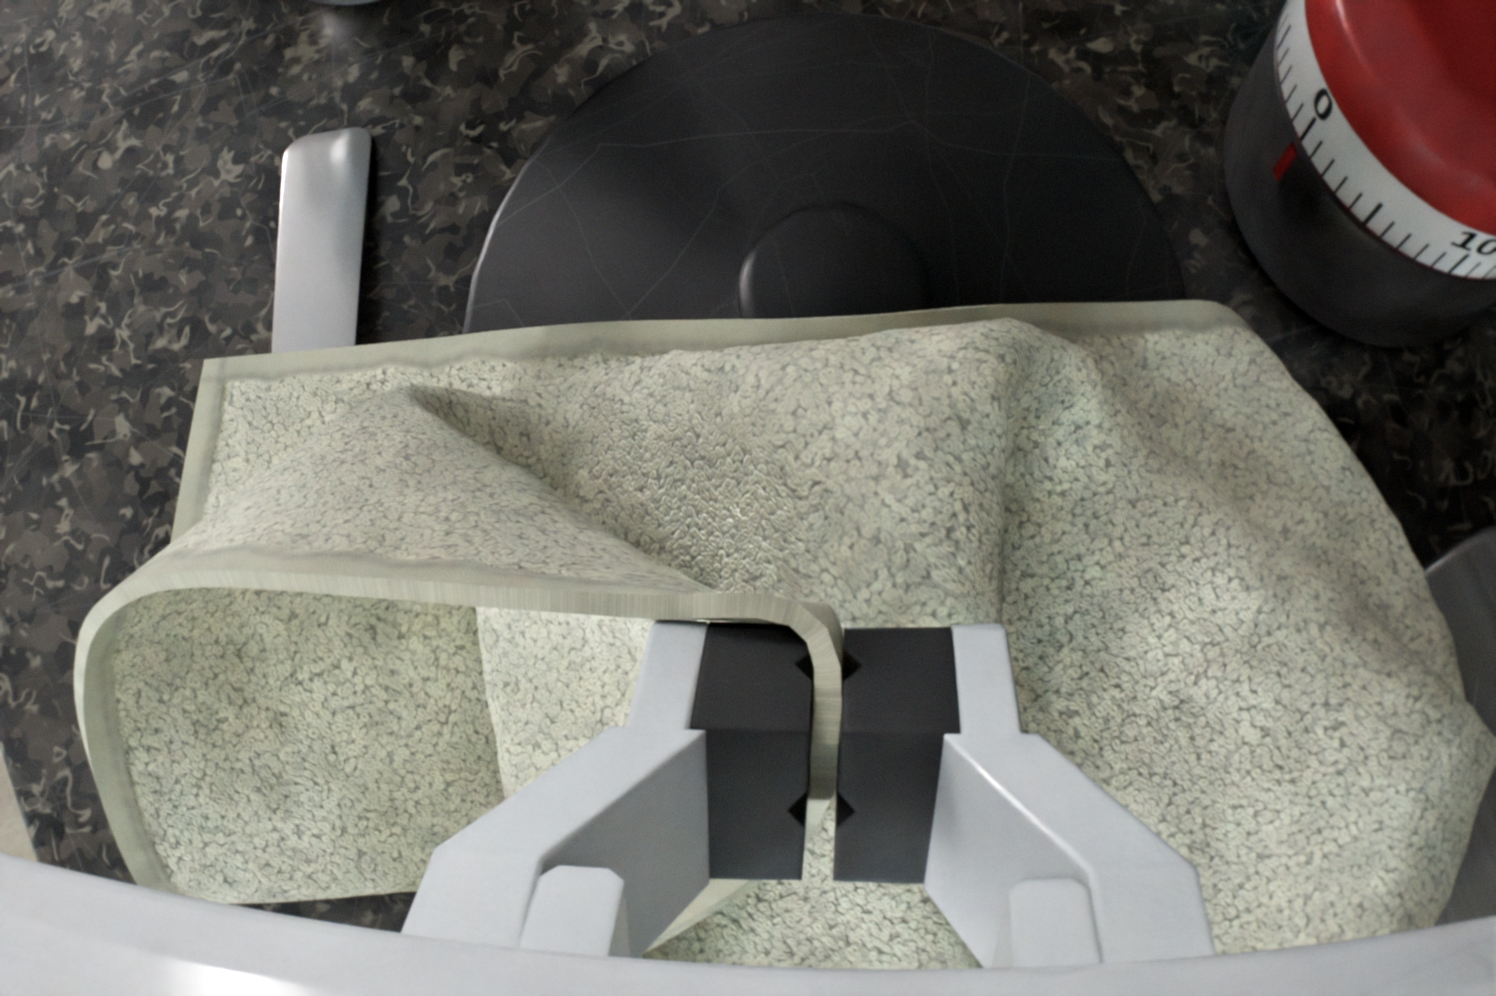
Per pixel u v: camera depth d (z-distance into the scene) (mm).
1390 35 143
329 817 169
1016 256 189
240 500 150
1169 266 187
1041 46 216
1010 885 85
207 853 165
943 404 151
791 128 203
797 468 157
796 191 198
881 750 94
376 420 159
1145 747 148
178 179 235
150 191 235
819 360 160
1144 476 161
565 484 183
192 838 164
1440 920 140
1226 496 161
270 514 141
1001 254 190
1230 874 140
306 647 173
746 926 154
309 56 239
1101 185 193
